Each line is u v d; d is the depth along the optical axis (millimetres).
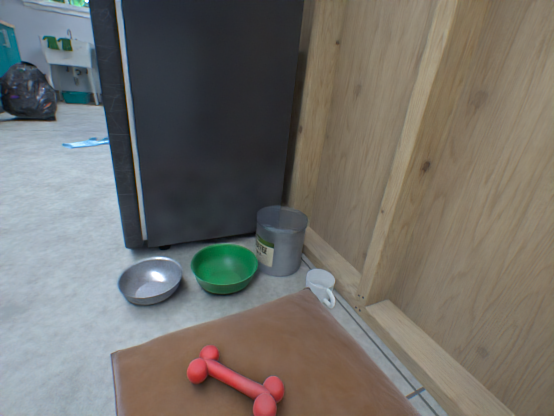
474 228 504
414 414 411
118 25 593
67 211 1049
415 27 577
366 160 740
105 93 622
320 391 412
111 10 570
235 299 706
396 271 666
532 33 407
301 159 900
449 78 478
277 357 454
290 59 771
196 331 504
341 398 407
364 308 672
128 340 570
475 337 519
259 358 449
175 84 674
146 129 687
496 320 484
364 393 418
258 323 526
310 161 919
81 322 599
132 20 590
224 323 528
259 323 526
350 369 455
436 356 561
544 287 419
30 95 2465
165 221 807
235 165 830
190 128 731
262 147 844
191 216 836
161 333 593
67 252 819
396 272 668
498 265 474
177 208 806
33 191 1182
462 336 542
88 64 3855
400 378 549
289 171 1154
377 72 680
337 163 855
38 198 1126
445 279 564
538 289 426
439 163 555
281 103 812
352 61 757
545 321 422
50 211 1036
